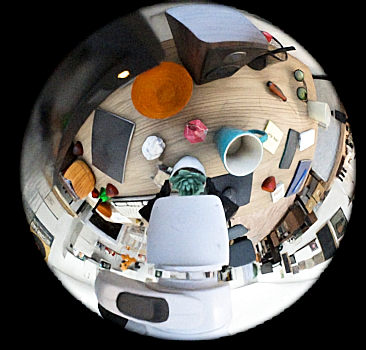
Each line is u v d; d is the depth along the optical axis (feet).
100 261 3.986
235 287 9.029
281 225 6.022
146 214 0.457
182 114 0.664
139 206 1.133
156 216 0.373
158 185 0.966
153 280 6.526
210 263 0.205
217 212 0.371
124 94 0.549
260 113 0.590
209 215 0.361
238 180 0.950
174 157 0.858
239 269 12.812
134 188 1.094
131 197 1.158
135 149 0.826
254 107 0.574
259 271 9.209
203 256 0.226
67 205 1.014
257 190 1.036
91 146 0.762
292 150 0.682
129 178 1.015
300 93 0.285
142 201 1.121
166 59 0.406
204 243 0.263
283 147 0.712
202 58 0.191
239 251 3.335
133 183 1.051
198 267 0.178
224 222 0.331
